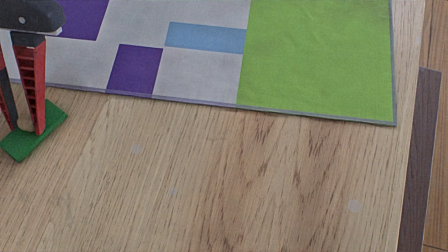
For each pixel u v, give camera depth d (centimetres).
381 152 47.1
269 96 50.1
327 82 50.8
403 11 55.8
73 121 49.3
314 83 50.8
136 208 44.7
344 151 47.3
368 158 46.9
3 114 46.4
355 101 49.6
